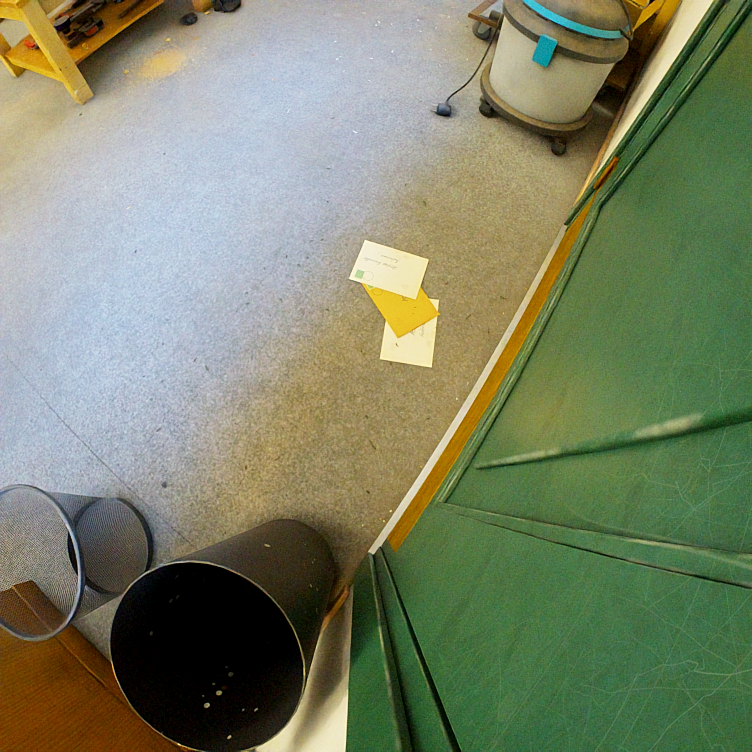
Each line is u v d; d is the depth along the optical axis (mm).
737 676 62
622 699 91
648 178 432
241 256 962
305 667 314
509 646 170
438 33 1228
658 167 407
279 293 934
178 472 825
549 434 325
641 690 87
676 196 304
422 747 161
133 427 851
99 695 599
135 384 877
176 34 1259
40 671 545
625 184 556
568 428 292
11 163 1097
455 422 850
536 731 112
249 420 856
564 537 198
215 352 897
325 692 384
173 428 851
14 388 875
